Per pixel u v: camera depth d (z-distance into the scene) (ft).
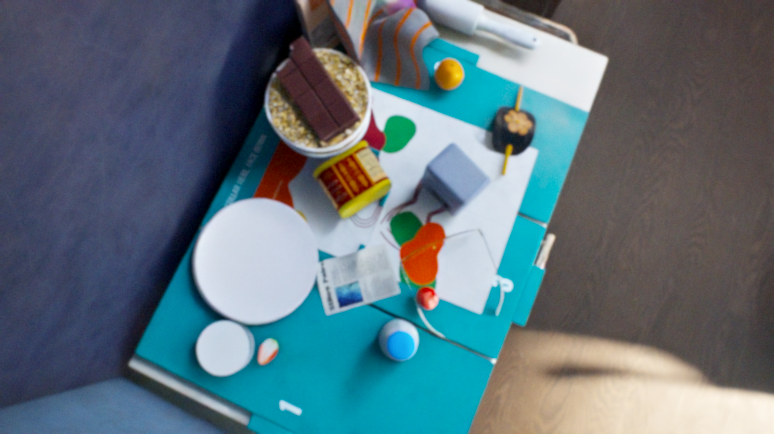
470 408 2.250
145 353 2.308
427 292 2.251
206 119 2.219
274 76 2.166
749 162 5.630
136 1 1.481
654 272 5.357
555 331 5.226
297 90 2.105
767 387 5.081
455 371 2.287
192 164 2.270
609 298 5.298
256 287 2.343
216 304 2.297
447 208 2.388
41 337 1.710
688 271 5.357
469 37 2.718
